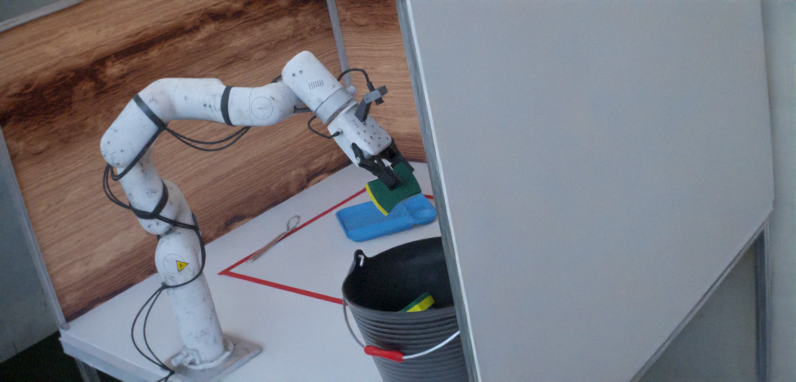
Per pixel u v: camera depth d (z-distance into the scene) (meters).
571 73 1.546
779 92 2.382
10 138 2.328
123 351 2.296
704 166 2.006
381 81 3.170
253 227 2.934
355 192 3.054
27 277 4.252
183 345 2.146
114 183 2.596
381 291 2.031
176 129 2.745
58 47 2.412
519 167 1.453
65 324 2.463
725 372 2.846
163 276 2.051
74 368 3.998
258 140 2.993
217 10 2.816
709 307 2.798
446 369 1.816
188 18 2.736
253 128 2.972
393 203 1.776
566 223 1.574
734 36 2.092
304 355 2.128
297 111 1.820
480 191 1.381
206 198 2.855
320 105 1.781
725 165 2.102
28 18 2.311
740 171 2.182
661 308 1.901
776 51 2.343
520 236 1.472
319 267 2.564
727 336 2.792
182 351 2.129
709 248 2.071
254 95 1.755
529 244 1.494
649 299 1.852
